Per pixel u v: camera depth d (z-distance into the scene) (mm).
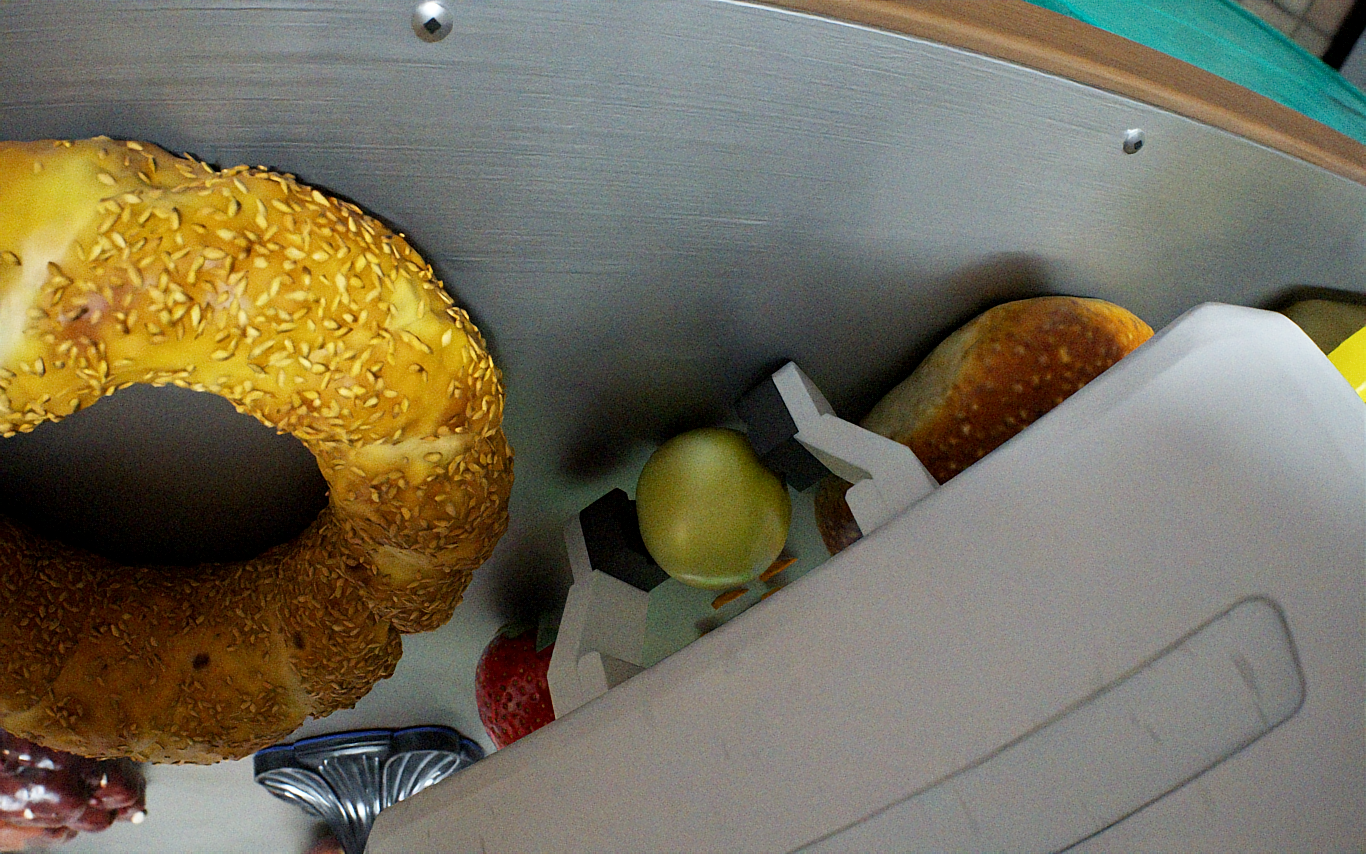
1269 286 188
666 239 130
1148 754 82
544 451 165
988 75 119
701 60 107
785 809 104
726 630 125
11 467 129
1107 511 96
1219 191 153
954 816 92
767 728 112
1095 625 91
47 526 144
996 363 152
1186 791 75
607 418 161
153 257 79
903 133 124
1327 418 82
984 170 134
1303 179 156
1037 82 121
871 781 99
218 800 296
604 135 113
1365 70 1031
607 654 157
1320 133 171
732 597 229
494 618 215
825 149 124
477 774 141
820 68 112
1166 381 98
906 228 141
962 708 96
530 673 193
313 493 157
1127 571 91
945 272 152
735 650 121
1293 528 80
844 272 146
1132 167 141
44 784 199
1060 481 102
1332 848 62
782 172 125
